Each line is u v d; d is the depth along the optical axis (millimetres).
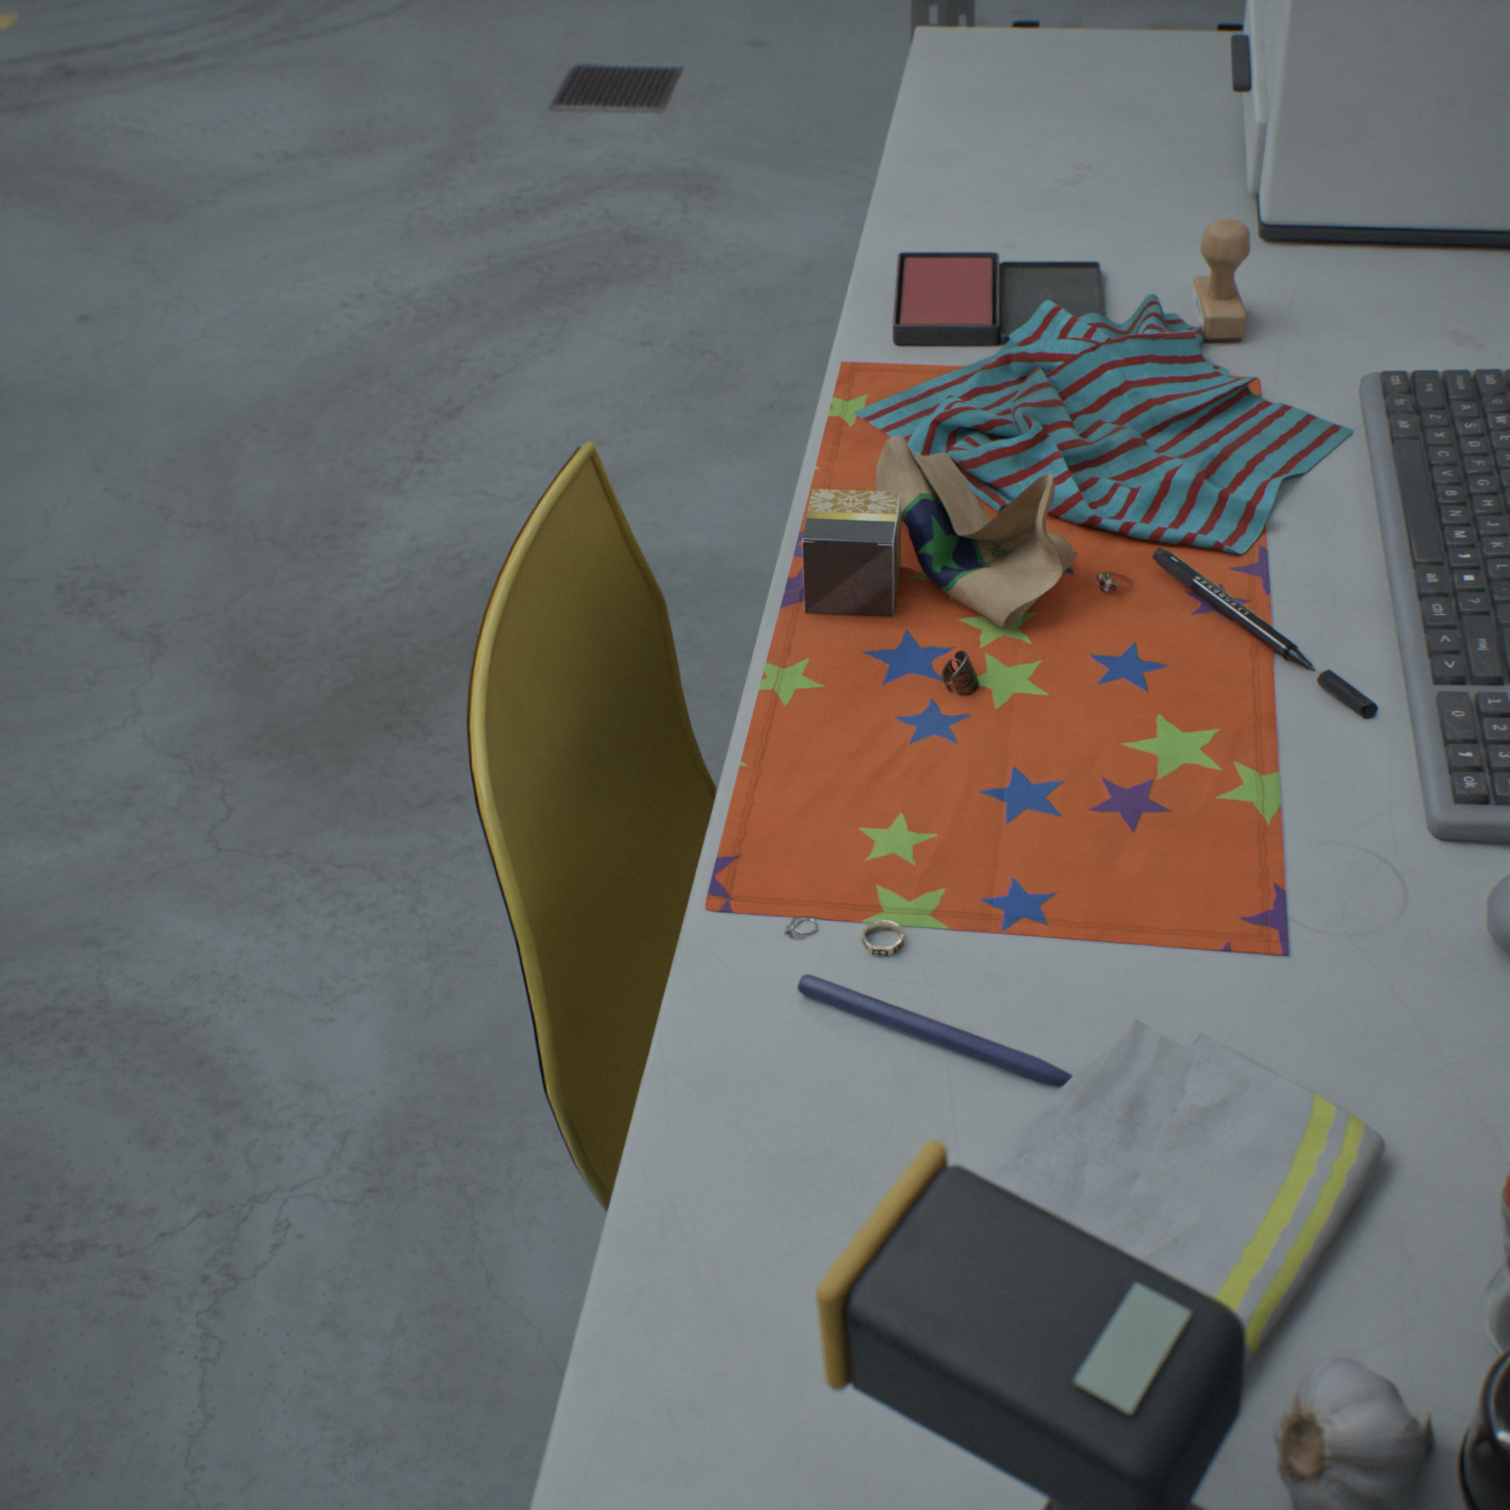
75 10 4109
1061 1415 596
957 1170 660
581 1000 1195
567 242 3236
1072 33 1859
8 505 2722
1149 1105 907
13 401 2930
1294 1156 871
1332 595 1197
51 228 3355
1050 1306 621
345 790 2251
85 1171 1863
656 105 3622
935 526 1207
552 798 1181
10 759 2317
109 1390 1688
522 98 3676
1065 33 1859
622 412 2835
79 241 3314
